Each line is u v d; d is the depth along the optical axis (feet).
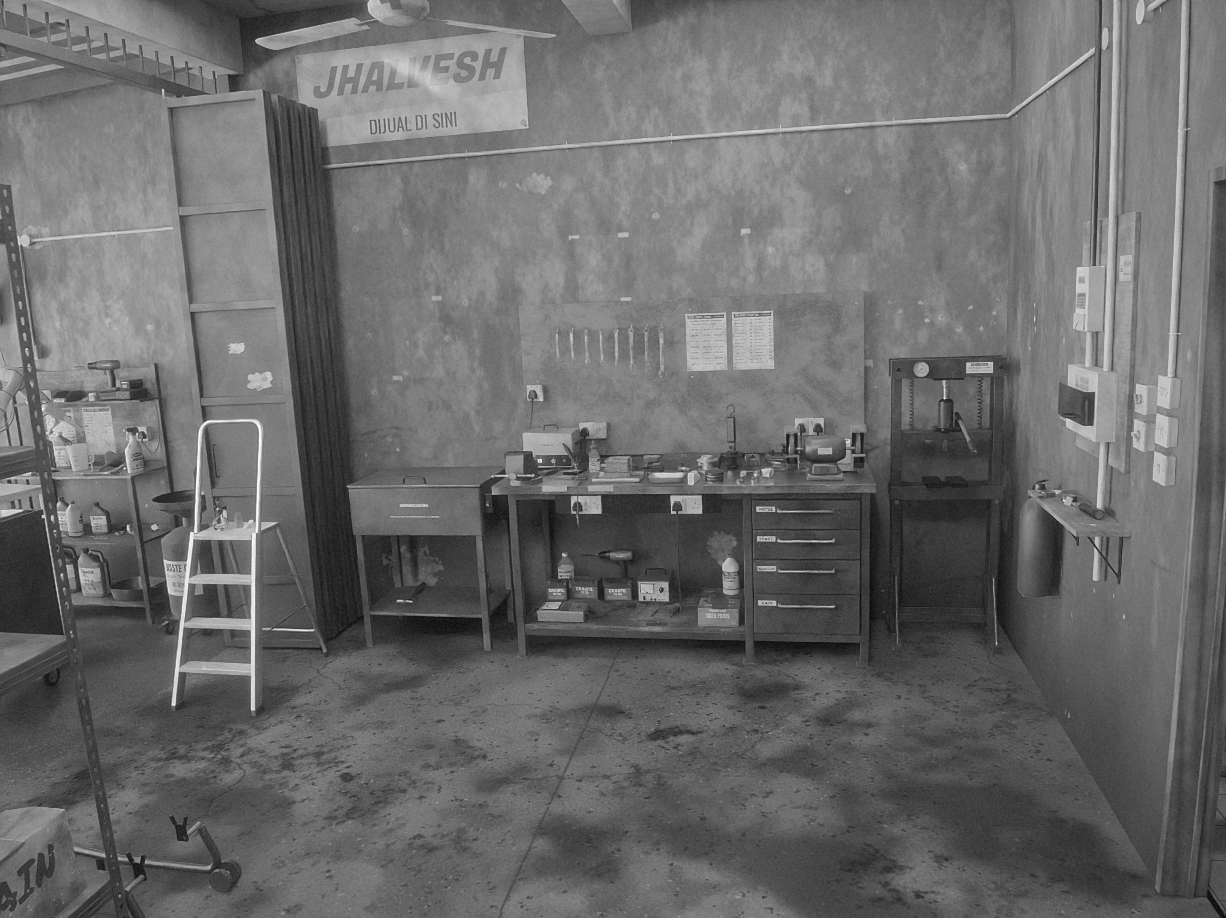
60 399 17.720
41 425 7.291
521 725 12.822
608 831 10.172
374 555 17.753
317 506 15.931
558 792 11.032
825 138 14.846
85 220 17.599
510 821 10.455
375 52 15.935
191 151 14.689
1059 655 12.081
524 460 14.275
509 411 16.705
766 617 14.318
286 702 13.877
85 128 17.242
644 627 14.755
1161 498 8.660
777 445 15.778
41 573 14.419
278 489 15.492
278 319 14.932
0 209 7.028
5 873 6.969
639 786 11.084
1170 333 8.234
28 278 18.077
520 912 8.864
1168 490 8.492
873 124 14.611
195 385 15.314
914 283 15.007
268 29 16.220
